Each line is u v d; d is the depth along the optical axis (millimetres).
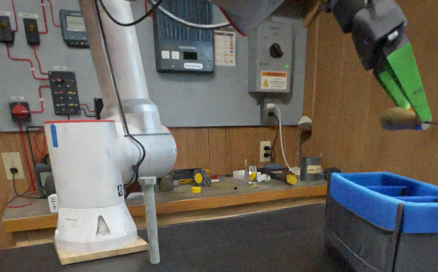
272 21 1789
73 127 563
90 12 639
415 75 421
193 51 1691
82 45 1531
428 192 482
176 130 1869
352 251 493
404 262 397
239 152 2065
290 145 2197
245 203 1503
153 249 592
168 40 1630
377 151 1722
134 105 673
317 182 1740
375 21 404
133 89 678
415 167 1562
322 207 983
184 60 1687
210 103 1878
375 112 1692
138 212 1318
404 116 465
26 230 1177
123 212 655
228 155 2041
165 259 620
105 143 595
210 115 1899
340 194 562
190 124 1868
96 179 600
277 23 1802
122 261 615
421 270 398
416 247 390
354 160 1858
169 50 1645
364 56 475
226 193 1505
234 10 474
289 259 606
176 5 1594
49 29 1484
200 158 1975
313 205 1011
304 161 1761
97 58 665
